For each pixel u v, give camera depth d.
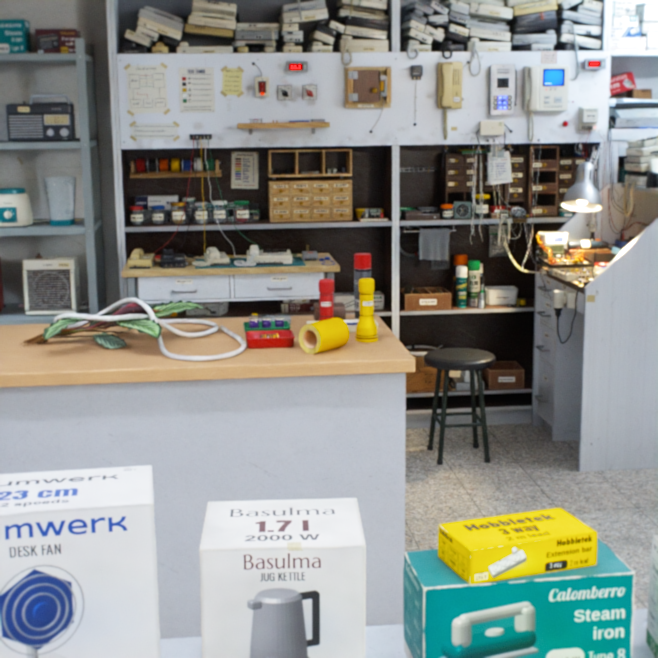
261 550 1.365
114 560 1.339
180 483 2.907
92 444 2.861
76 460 2.864
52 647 1.346
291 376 2.856
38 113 4.723
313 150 5.126
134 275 4.613
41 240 5.220
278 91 4.961
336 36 5.181
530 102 5.035
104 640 1.356
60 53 4.624
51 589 1.332
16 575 1.322
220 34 4.939
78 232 4.772
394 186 5.107
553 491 4.481
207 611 1.377
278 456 2.923
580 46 5.149
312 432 2.921
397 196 5.118
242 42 4.966
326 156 5.283
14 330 3.305
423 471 4.742
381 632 1.652
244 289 4.706
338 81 4.988
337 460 2.943
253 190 5.275
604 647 1.504
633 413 4.691
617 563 1.518
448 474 4.700
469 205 5.183
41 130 4.728
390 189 5.154
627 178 5.152
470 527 1.522
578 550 1.498
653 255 4.567
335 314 3.364
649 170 4.977
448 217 5.181
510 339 5.560
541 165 5.211
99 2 5.046
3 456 2.841
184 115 4.941
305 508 1.496
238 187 5.262
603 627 1.498
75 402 2.835
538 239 5.035
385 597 3.034
